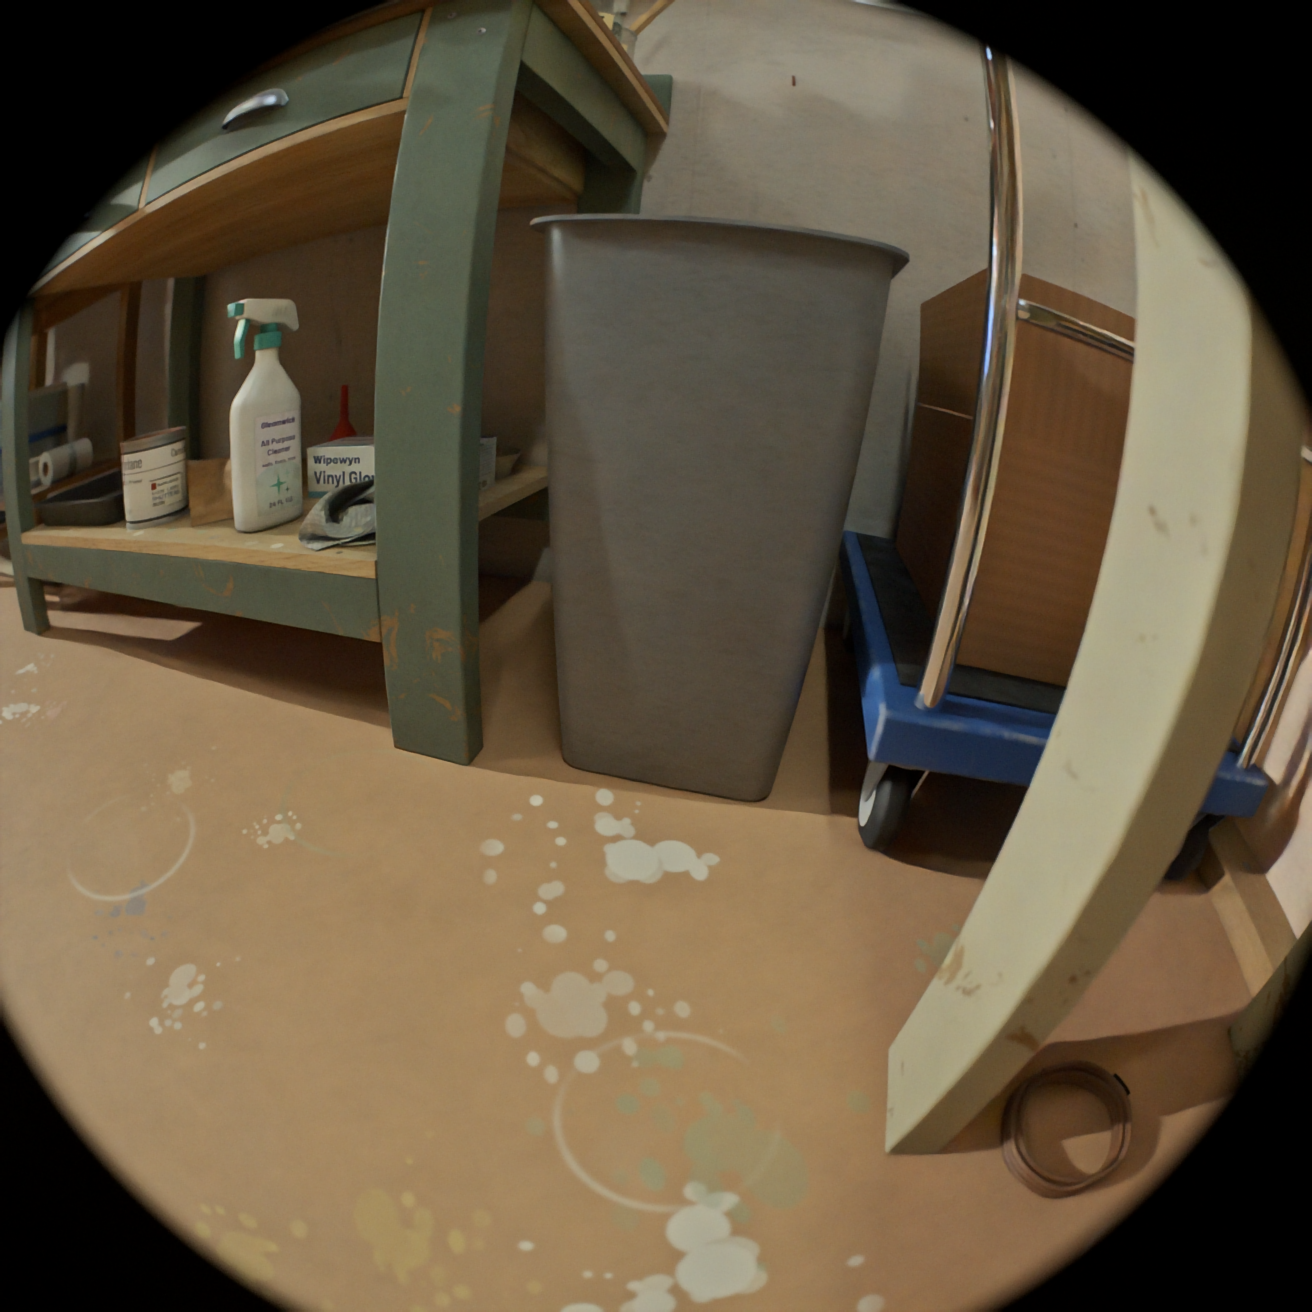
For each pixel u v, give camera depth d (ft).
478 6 1.003
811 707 2.667
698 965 1.487
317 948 1.379
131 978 1.116
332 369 3.402
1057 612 1.642
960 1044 0.882
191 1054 1.001
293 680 2.515
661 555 1.745
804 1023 1.334
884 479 3.056
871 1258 0.775
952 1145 0.995
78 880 1.323
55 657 2.460
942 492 2.100
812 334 1.377
